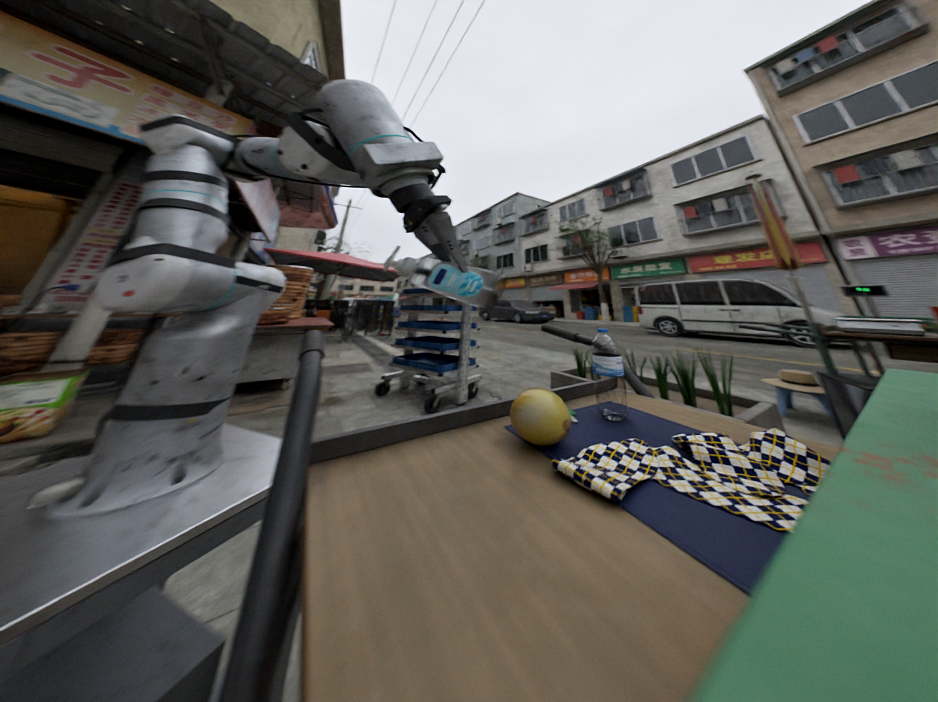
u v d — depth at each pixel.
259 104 2.886
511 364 3.346
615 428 0.400
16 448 1.175
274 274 0.539
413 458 0.316
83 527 0.303
